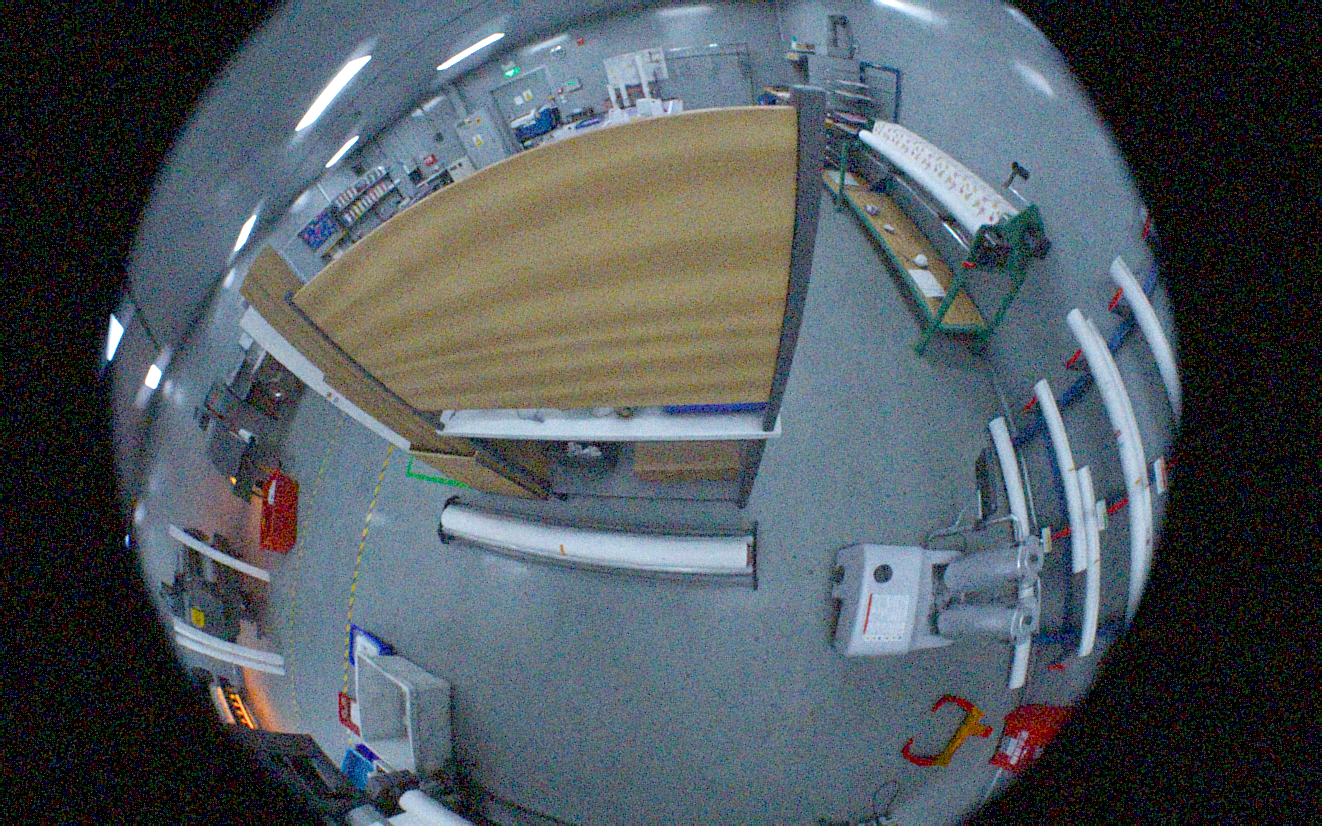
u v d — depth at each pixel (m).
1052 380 0.769
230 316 2.469
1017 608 0.333
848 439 1.452
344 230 3.274
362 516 1.864
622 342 0.470
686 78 4.201
